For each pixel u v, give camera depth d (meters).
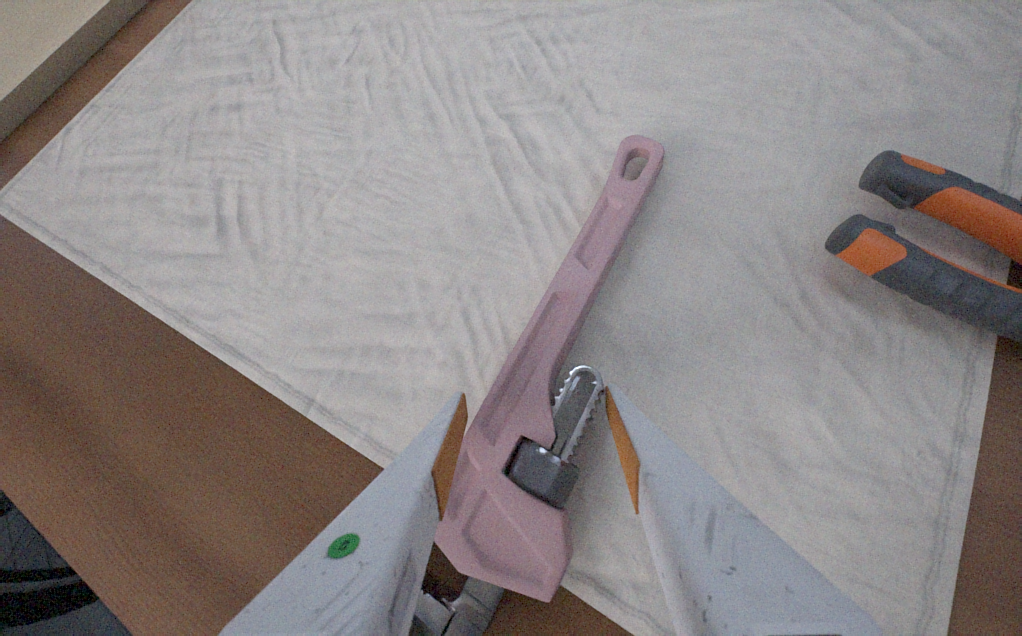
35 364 0.256
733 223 0.214
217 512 0.203
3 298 0.282
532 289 0.218
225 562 0.193
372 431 0.204
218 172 0.292
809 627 0.072
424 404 0.205
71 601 0.733
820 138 0.224
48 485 0.223
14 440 0.238
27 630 1.027
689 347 0.194
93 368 0.248
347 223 0.256
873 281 0.191
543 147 0.253
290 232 0.260
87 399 0.240
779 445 0.173
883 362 0.178
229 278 0.255
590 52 0.276
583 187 0.237
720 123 0.238
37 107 0.363
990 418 0.165
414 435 0.200
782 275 0.199
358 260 0.244
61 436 0.233
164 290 0.260
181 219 0.281
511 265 0.226
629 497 0.175
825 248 0.186
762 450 0.173
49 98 0.365
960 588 0.148
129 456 0.222
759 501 0.167
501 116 0.268
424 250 0.239
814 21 0.254
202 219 0.277
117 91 0.350
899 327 0.182
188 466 0.214
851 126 0.223
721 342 0.192
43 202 0.311
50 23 0.379
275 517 0.197
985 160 0.204
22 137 0.350
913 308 0.184
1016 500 0.155
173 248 0.272
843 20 0.251
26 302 0.277
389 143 0.275
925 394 0.171
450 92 0.284
